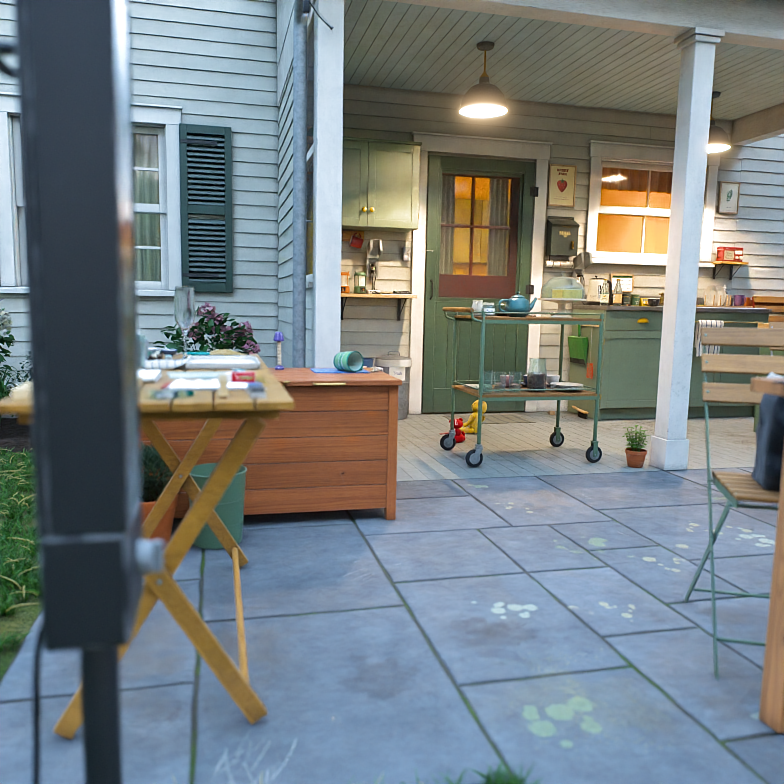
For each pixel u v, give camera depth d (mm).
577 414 5841
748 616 2039
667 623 1983
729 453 4365
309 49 3648
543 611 2045
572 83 5122
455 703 1563
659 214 6049
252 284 5272
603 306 5420
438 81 5137
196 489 2254
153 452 2463
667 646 1847
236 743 1406
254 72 5083
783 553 1452
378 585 2210
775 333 1969
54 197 692
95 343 718
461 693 1612
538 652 1801
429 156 5427
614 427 5238
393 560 2428
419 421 5332
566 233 5702
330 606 2050
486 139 5514
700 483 3595
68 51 679
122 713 1500
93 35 682
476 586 2217
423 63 4761
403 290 5548
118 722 840
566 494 3331
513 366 5824
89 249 705
